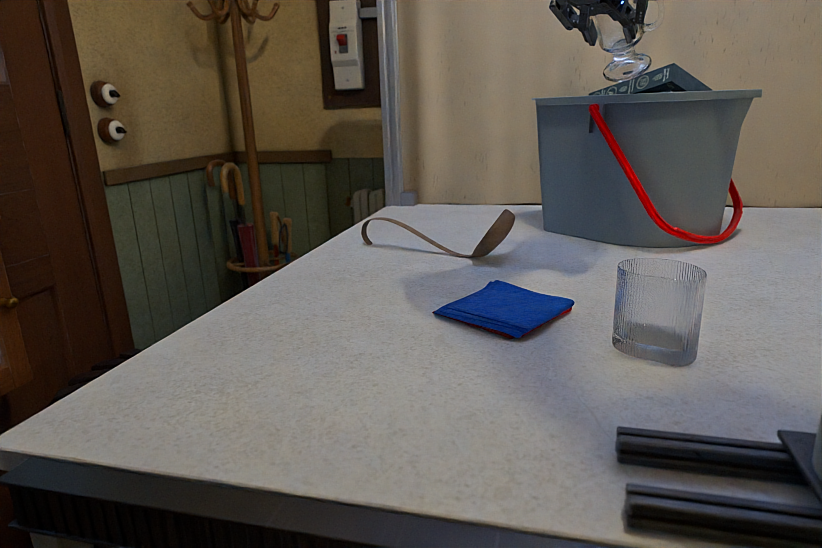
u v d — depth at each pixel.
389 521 0.363
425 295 0.783
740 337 0.612
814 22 1.198
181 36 1.915
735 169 1.325
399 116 1.451
